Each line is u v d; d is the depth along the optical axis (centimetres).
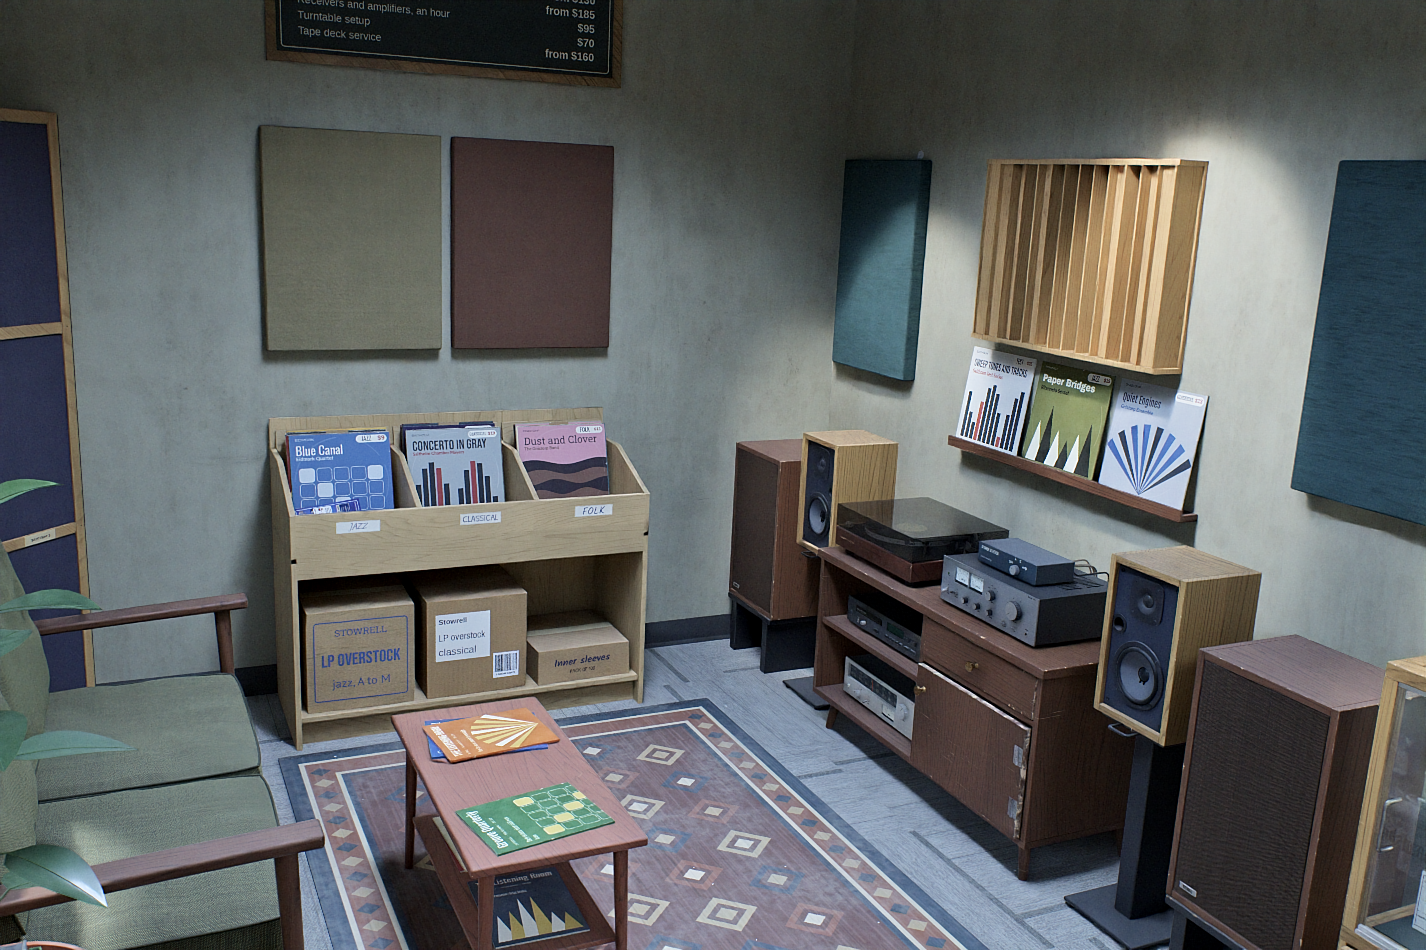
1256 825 267.6
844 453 422.5
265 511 420.9
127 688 330.0
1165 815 313.5
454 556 399.8
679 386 475.2
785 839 351.7
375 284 414.4
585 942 273.4
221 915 233.0
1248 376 317.5
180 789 278.0
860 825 362.6
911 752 371.0
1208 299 327.8
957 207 422.2
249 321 405.7
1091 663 323.3
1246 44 312.6
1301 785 256.7
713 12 448.6
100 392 391.8
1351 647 294.9
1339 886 260.1
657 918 311.0
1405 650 282.5
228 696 329.0
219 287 399.7
